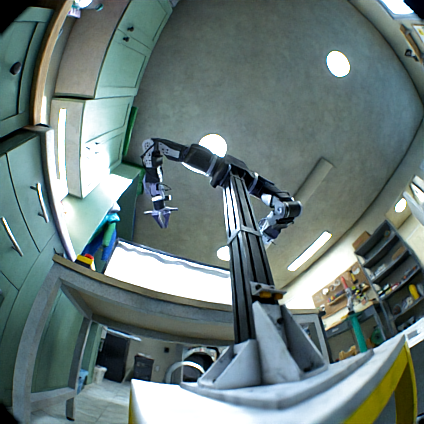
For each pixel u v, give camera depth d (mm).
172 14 812
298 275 3795
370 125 1520
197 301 529
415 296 989
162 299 484
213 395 115
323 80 1274
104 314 688
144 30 579
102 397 719
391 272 1670
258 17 856
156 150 686
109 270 1011
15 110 149
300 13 725
